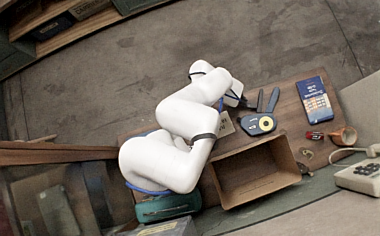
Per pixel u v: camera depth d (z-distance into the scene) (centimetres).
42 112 215.6
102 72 211.9
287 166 84.4
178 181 45.3
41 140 189.2
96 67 213.3
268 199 83.7
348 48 187.8
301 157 100.6
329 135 96.9
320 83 100.9
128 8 193.6
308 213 55.9
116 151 115.7
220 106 65.7
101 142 204.4
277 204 73.8
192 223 63.9
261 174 101.9
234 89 90.7
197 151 46.8
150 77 205.6
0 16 164.3
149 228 63.9
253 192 81.5
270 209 71.5
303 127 101.9
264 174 101.8
